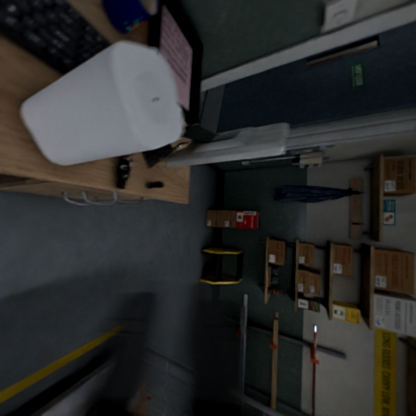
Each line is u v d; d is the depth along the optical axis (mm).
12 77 305
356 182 2031
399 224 1864
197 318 56
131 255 1441
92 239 1168
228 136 484
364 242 1986
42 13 324
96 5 423
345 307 1811
